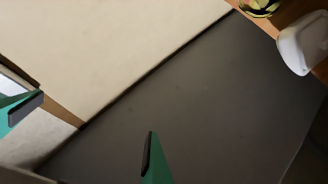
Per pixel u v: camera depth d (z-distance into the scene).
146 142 0.109
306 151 1.309
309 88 0.489
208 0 0.398
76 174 0.356
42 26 0.156
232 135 0.416
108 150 0.385
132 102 0.435
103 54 0.273
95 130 0.401
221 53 0.511
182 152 0.395
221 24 0.561
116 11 0.224
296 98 0.470
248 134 0.419
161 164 0.085
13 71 0.163
